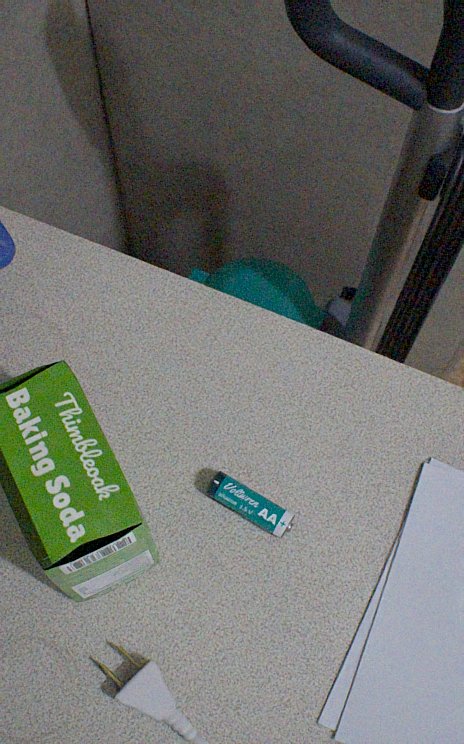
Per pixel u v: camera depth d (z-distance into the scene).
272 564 0.491
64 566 0.380
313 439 0.516
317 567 0.491
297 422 0.520
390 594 0.482
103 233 1.250
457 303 1.129
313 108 0.902
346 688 0.467
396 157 0.918
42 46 0.853
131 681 0.454
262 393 0.526
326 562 0.492
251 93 0.922
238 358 0.533
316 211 1.075
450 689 0.465
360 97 0.857
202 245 1.279
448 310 1.154
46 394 0.403
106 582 0.451
